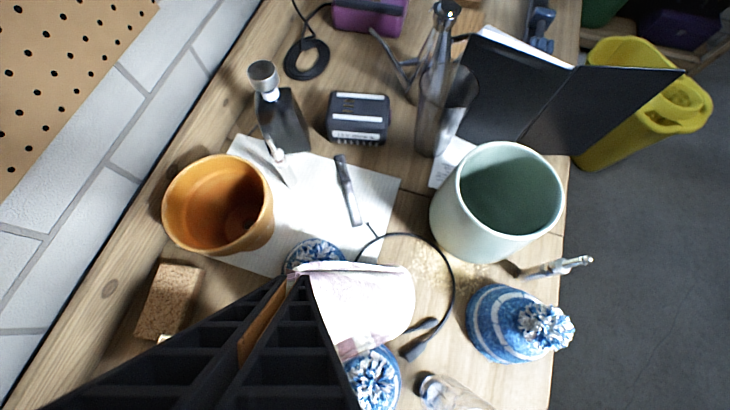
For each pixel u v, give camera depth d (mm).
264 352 75
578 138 509
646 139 1216
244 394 61
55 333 374
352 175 550
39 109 295
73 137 352
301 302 104
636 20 1776
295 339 89
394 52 660
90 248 412
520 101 440
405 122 592
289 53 656
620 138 1277
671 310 1293
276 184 545
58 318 396
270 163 561
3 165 281
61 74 304
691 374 1203
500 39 395
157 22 411
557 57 651
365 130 522
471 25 664
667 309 1294
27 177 319
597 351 1238
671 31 1617
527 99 431
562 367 1218
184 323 447
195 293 466
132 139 426
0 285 323
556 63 379
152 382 76
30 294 355
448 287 477
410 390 425
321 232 511
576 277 1349
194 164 416
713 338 1250
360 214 522
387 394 335
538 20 617
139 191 463
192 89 506
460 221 371
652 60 1299
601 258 1379
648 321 1278
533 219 422
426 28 686
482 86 453
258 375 73
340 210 525
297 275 131
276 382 76
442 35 483
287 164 470
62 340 376
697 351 1233
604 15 1666
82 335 402
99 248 425
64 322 379
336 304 181
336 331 208
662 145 1595
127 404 61
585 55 1832
